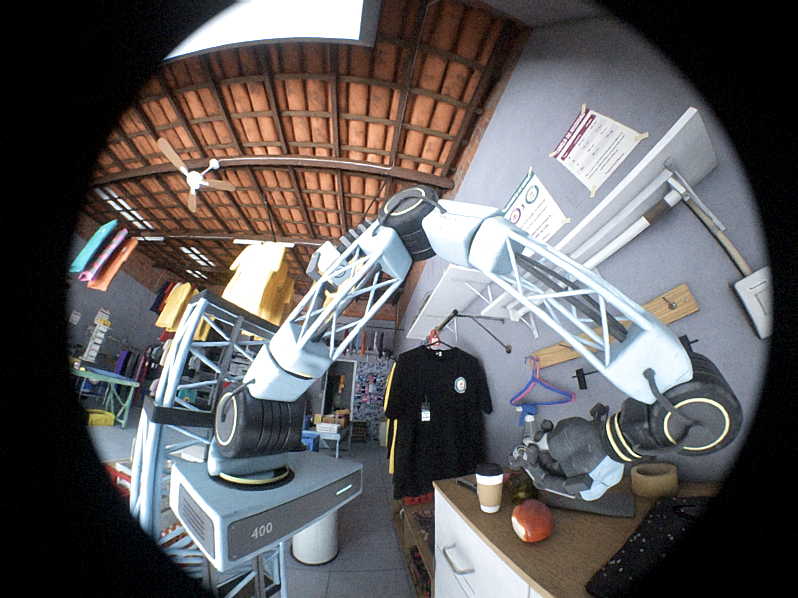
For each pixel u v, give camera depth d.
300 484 0.241
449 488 0.439
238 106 0.993
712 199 0.160
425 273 2.814
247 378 0.266
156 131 0.803
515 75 0.791
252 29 0.314
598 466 0.139
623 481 0.256
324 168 1.852
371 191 2.226
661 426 0.092
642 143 0.285
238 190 1.903
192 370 2.513
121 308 2.236
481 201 1.296
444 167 1.813
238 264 1.288
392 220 0.296
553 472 0.210
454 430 0.812
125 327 2.356
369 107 1.319
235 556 0.090
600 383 0.430
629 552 0.084
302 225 2.781
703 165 0.147
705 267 0.195
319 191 2.146
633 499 0.180
